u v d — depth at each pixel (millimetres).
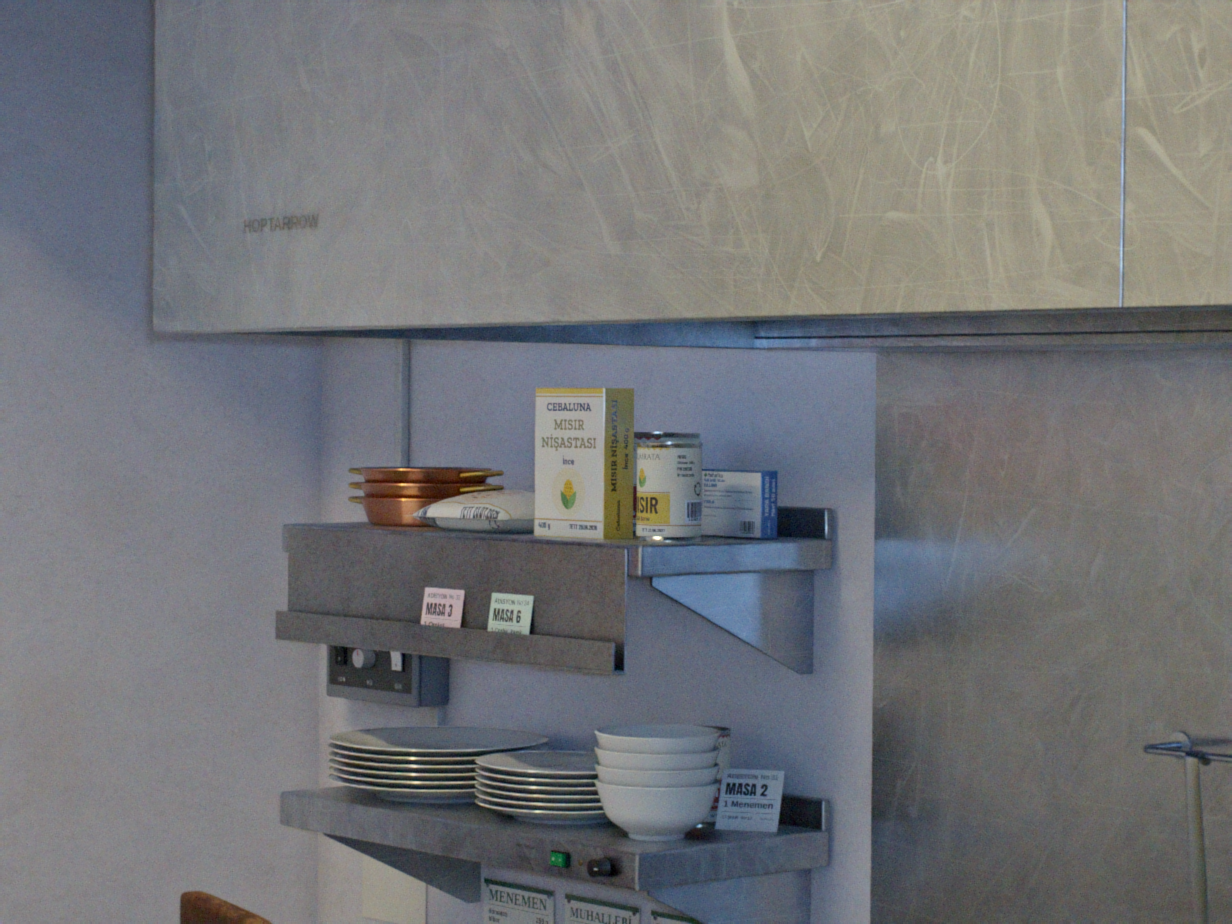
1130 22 1908
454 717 3951
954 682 3293
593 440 3368
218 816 4067
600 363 3732
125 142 3949
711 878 3310
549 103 2330
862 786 3403
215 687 4059
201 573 4041
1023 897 3222
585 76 2298
